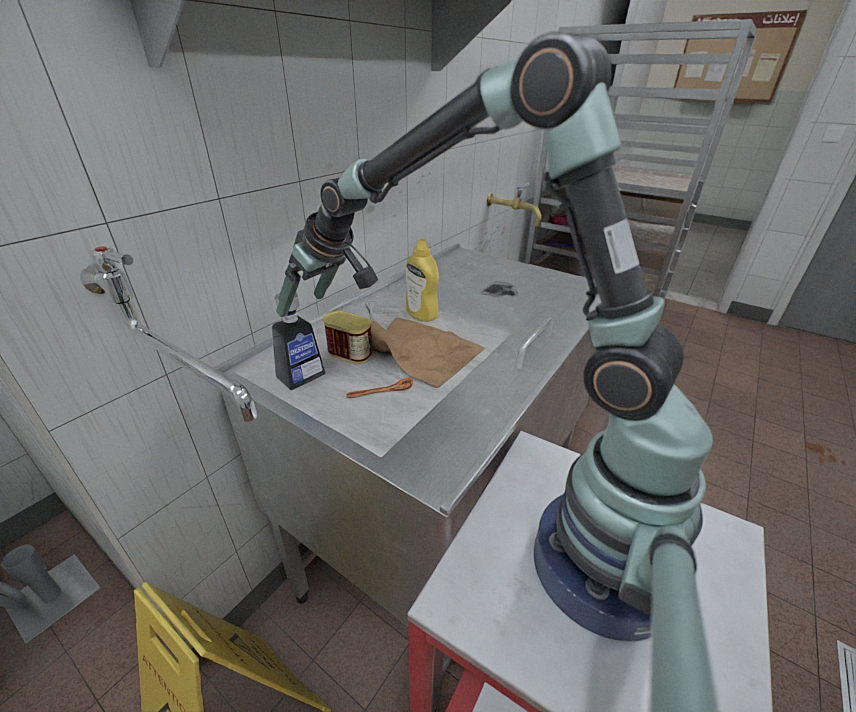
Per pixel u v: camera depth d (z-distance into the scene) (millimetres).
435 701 1065
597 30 1599
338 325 875
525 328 1038
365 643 1268
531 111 343
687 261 3903
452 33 1129
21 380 666
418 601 517
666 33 1817
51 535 1548
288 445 811
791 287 2771
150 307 789
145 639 826
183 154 751
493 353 944
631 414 396
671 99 4589
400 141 454
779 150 4278
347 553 879
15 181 589
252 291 957
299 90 894
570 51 310
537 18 1591
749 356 2593
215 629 912
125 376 792
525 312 1107
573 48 308
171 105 712
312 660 1230
